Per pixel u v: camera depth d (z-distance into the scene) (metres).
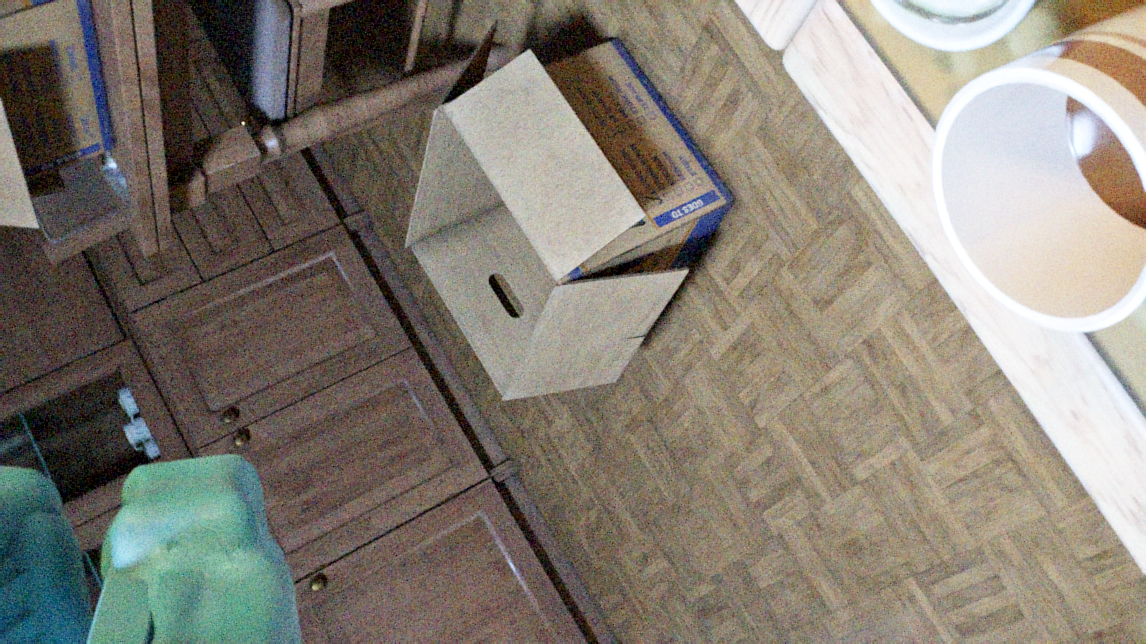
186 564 0.115
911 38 0.473
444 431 2.988
